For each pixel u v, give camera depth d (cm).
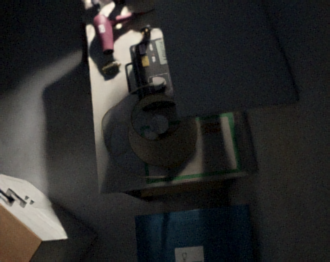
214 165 99.6
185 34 53.6
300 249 51.4
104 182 114.5
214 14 51.8
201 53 51.8
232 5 50.5
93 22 121.8
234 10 50.2
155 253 104.4
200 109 50.3
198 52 52.0
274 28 47.1
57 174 225.7
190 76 52.0
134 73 107.6
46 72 247.2
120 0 122.6
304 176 47.3
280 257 67.1
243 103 47.4
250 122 88.6
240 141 97.1
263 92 46.2
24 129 245.3
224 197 176.8
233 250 93.9
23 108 249.8
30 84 251.7
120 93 118.3
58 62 244.3
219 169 98.6
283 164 60.0
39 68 251.2
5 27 280.4
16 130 248.5
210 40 51.4
